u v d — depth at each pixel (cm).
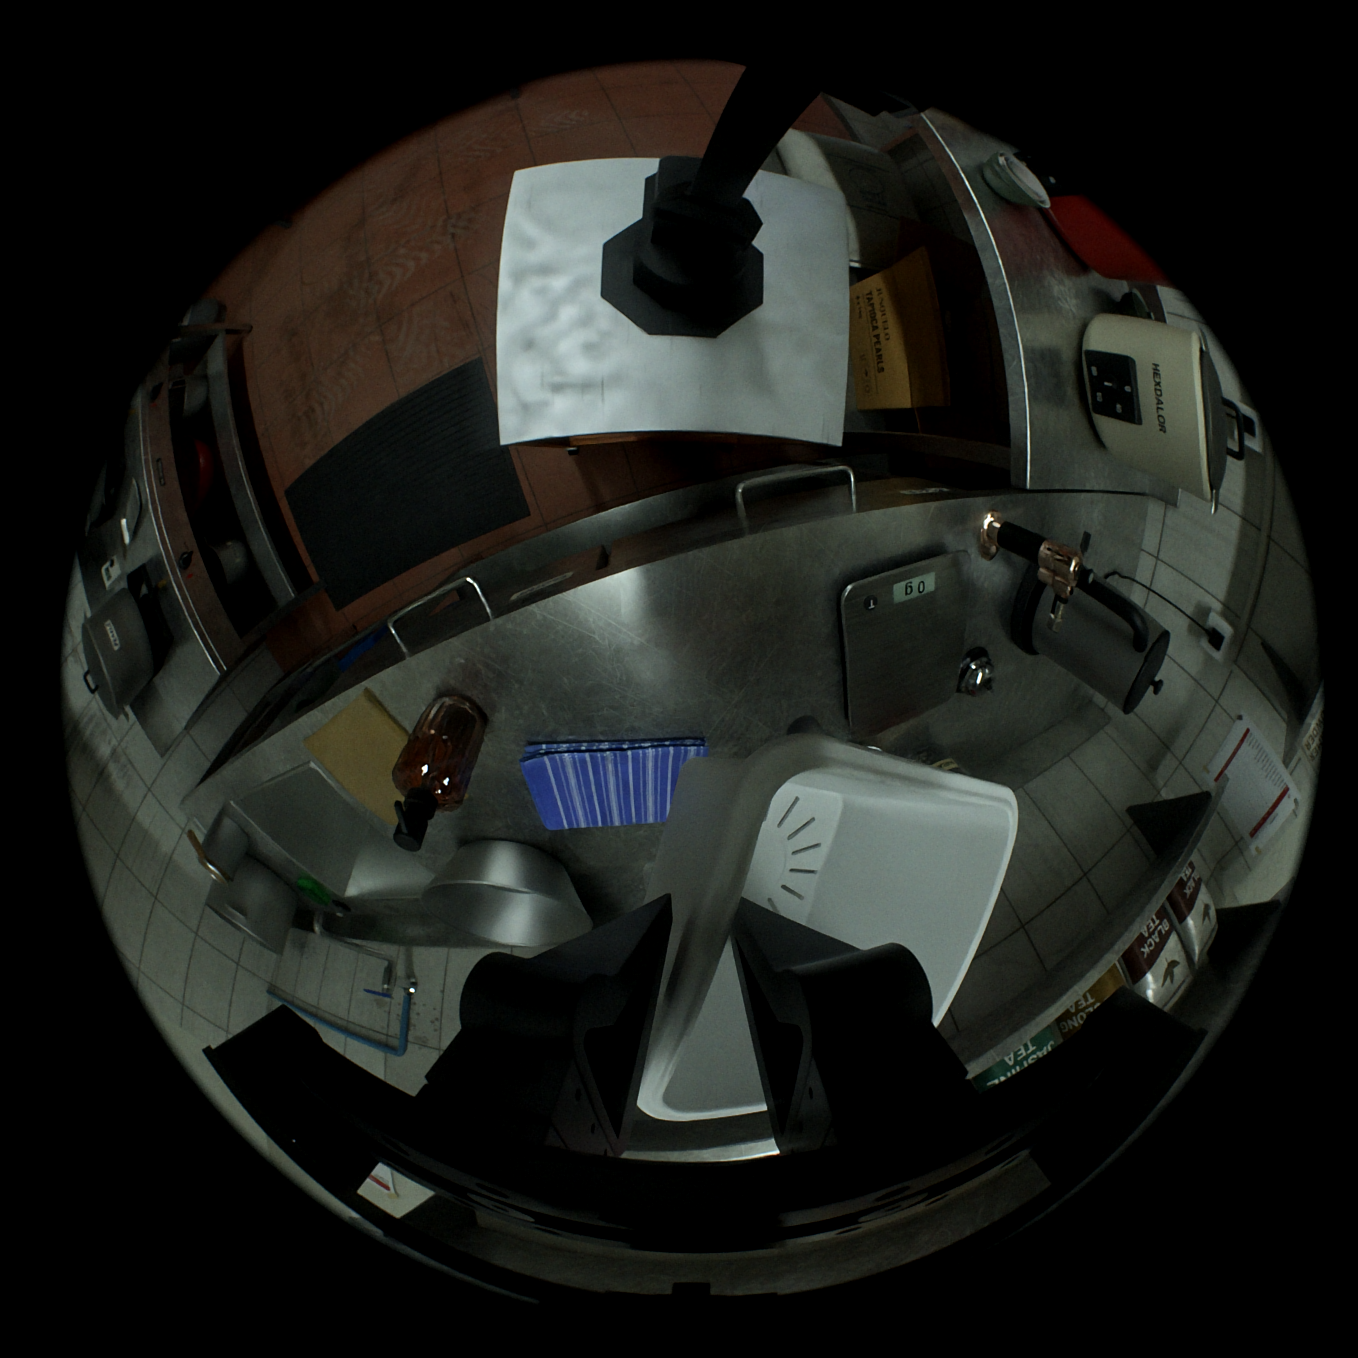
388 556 94.5
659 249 20.7
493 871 45.3
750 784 8.4
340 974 55.2
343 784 41.0
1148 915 16.7
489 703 38.5
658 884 16.5
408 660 33.4
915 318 40.9
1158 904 16.5
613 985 5.3
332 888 62.1
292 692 70.6
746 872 8.2
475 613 38.1
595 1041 6.0
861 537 34.2
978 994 36.6
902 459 86.3
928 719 53.3
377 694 34.8
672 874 14.5
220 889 35.7
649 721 43.7
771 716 46.5
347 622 102.7
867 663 41.0
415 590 104.0
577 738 43.5
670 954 11.2
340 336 44.0
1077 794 54.0
